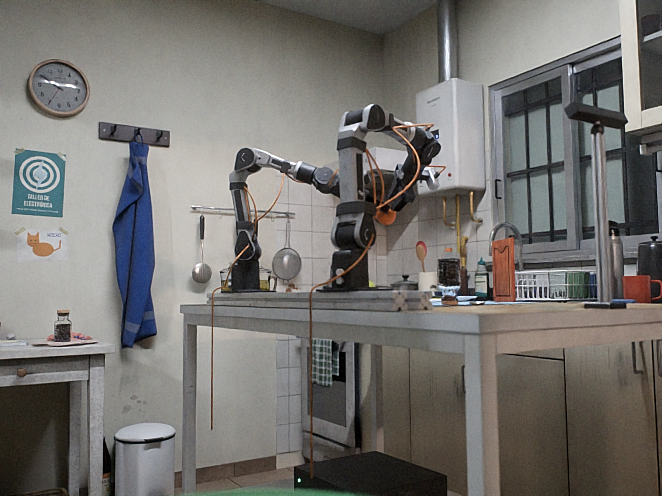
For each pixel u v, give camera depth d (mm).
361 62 3795
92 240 2870
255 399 3255
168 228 3068
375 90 3839
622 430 1807
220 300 1932
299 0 3429
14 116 2729
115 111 2969
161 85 3101
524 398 2118
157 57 3100
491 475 997
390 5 3498
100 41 2954
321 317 1395
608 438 1845
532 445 2082
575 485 1935
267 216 3370
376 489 1677
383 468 1876
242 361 3231
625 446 1798
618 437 1817
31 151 2756
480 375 1001
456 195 3173
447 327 1055
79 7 2913
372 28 3801
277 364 3334
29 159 2749
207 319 1994
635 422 1774
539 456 2056
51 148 2802
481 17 3169
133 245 2870
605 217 1265
